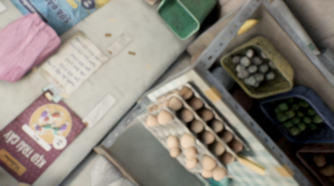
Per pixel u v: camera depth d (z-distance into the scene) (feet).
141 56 4.386
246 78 3.719
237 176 3.368
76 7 4.135
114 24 4.342
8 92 3.417
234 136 2.566
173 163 4.093
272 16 3.198
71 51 3.905
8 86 3.436
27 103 3.474
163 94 2.985
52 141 3.464
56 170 3.397
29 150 3.329
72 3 4.126
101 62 4.045
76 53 3.927
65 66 3.807
